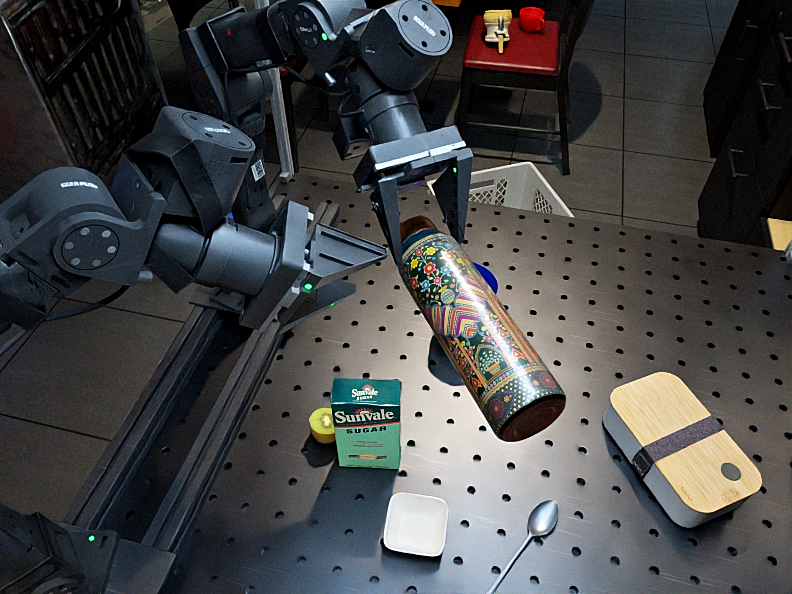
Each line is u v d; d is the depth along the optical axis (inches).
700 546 33.65
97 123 86.29
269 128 100.36
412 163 23.99
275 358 42.08
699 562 33.09
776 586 32.28
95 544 31.53
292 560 33.17
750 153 74.74
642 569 32.85
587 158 107.86
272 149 109.72
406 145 24.27
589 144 110.65
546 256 48.65
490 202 93.49
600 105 119.29
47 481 68.13
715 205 84.46
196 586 32.30
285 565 33.00
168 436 38.13
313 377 41.04
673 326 43.92
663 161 107.25
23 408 74.32
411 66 22.93
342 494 35.64
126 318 83.70
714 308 45.04
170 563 31.29
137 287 87.52
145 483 36.28
